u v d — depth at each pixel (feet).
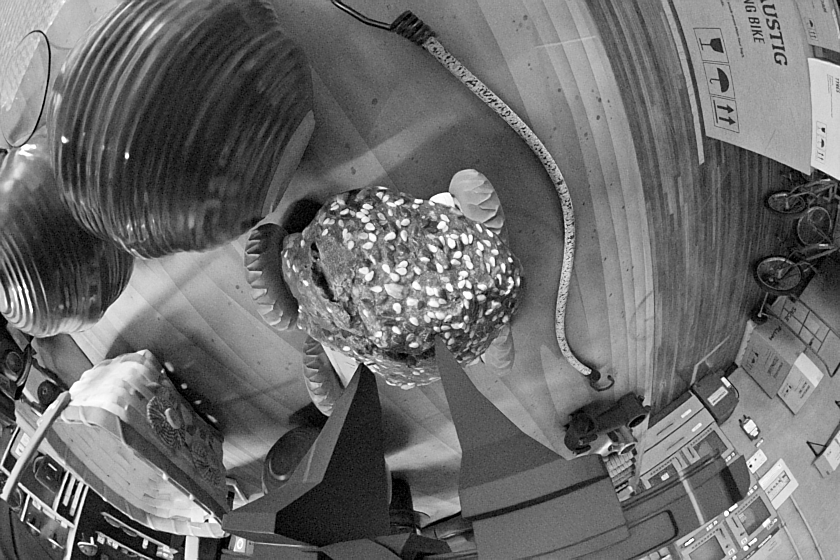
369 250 0.406
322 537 0.237
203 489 0.614
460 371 0.339
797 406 4.898
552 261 0.822
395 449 1.132
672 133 3.616
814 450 3.720
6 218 0.185
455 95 0.590
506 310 0.488
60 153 0.169
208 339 0.765
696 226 4.536
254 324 0.767
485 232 0.461
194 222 0.295
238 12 0.233
